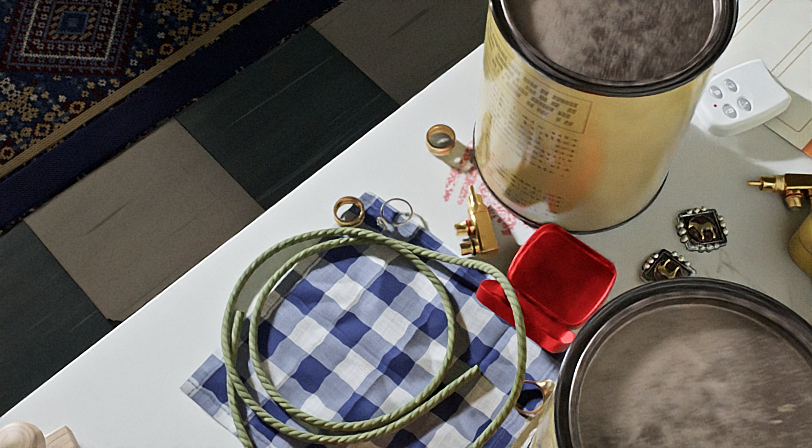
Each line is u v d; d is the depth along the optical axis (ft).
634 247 2.013
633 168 1.811
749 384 1.376
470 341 1.916
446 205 2.058
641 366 1.389
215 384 1.877
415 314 1.941
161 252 5.135
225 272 1.988
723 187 2.077
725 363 1.390
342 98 5.578
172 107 5.533
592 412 1.358
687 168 2.099
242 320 1.925
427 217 2.045
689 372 1.384
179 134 5.469
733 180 2.085
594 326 1.405
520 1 1.691
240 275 1.985
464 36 5.779
